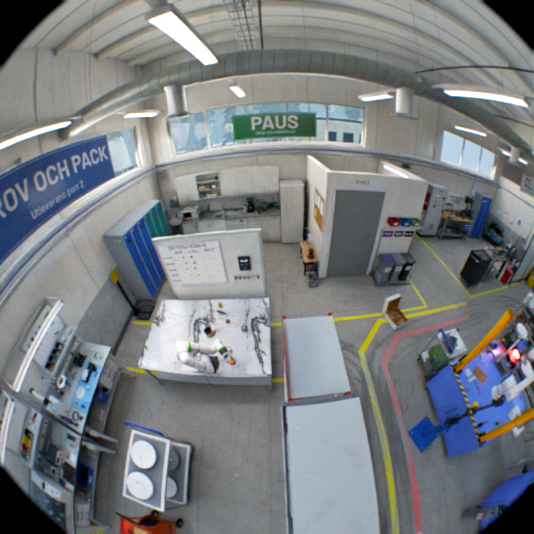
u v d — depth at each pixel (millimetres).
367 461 721
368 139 4662
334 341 1567
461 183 5143
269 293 4438
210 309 3158
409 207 3648
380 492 1291
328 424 950
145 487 951
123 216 3753
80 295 2460
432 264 4890
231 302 3267
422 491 1064
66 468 672
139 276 3759
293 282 4675
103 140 899
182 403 2556
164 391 2684
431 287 4194
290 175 5378
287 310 4042
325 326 1693
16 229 386
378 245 4184
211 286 3314
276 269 5070
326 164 5176
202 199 5696
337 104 4176
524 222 3748
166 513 1051
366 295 4210
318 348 1530
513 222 4373
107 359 2187
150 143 4493
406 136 4468
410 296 4052
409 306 3833
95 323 2744
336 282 4596
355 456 762
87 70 1470
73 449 957
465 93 1000
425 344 3055
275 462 1891
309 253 4602
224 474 1726
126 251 3368
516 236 4297
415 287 4256
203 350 2133
